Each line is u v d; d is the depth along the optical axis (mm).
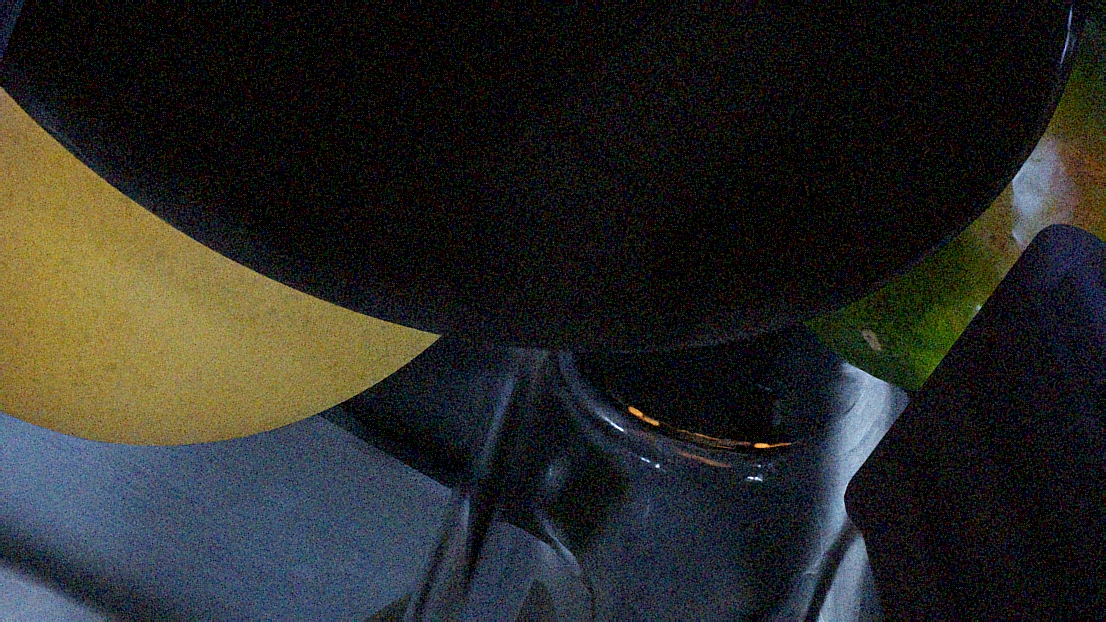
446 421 353
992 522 68
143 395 210
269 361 210
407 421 356
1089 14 246
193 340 204
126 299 199
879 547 75
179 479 385
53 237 195
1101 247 73
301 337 209
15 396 213
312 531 388
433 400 349
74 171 193
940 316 216
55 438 383
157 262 197
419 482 338
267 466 373
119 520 404
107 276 197
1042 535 66
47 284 198
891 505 75
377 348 220
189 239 197
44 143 192
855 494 78
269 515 387
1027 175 213
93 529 410
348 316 211
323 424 332
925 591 70
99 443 381
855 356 233
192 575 415
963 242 214
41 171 193
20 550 425
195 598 424
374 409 356
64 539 416
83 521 408
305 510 383
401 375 345
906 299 219
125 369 206
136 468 385
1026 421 68
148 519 400
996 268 214
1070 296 70
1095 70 220
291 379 215
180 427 219
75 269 197
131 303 199
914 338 220
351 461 337
